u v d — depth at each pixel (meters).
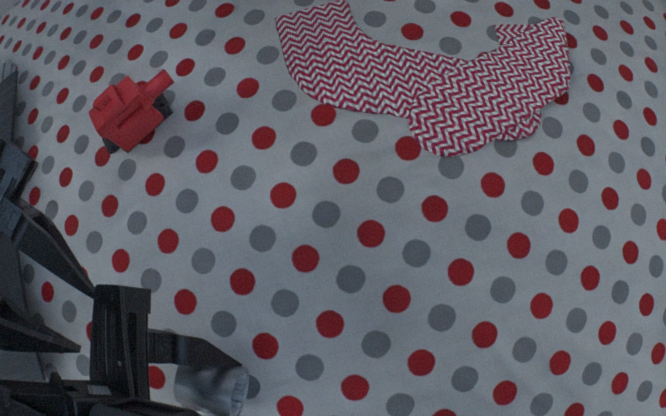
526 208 0.311
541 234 0.305
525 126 0.322
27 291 0.319
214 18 0.373
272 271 0.312
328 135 0.334
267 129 0.339
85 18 0.396
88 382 0.180
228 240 0.319
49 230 0.214
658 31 0.347
